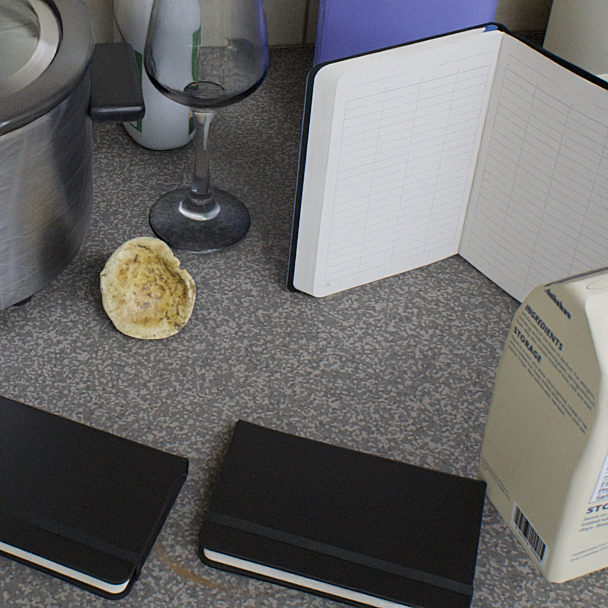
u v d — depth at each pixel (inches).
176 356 31.28
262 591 26.07
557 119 29.41
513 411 25.67
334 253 32.09
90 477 27.64
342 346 31.52
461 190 32.65
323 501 27.10
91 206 33.63
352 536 26.39
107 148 38.01
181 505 27.77
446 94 30.37
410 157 31.14
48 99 29.04
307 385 30.51
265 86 40.55
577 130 29.06
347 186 30.85
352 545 26.22
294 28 41.94
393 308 32.57
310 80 28.97
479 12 32.39
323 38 35.82
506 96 30.58
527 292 32.31
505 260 32.57
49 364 31.10
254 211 35.65
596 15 37.33
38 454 28.14
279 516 26.80
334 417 29.72
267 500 27.12
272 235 34.84
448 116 30.84
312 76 28.92
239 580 26.28
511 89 30.36
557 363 23.92
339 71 28.71
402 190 31.72
